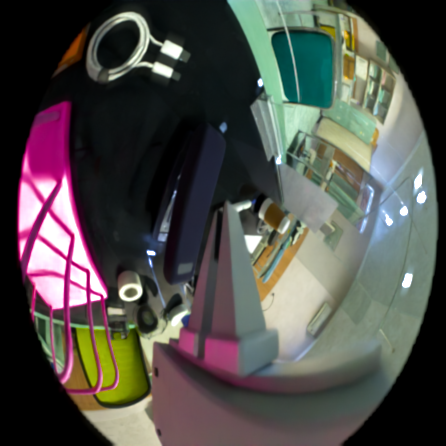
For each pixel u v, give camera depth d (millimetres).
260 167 294
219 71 113
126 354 379
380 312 530
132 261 164
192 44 71
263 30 91
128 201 124
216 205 253
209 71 106
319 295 2623
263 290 3531
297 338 2592
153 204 155
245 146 224
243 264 59
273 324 3098
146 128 101
